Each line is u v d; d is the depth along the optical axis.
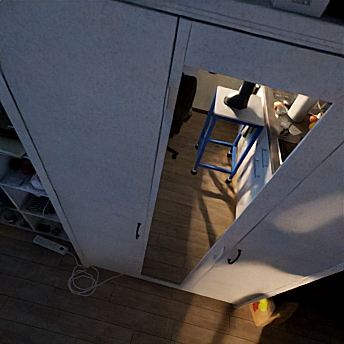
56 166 0.789
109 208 0.944
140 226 1.013
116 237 1.175
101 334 1.554
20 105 0.603
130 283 1.781
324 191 0.607
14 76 0.536
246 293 1.438
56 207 1.046
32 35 0.451
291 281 1.130
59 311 1.599
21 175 1.402
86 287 1.717
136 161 0.677
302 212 0.695
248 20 0.339
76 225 1.168
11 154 1.053
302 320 1.802
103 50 0.443
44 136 0.680
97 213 1.006
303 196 0.639
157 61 0.437
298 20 0.327
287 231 0.793
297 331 1.748
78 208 1.009
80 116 0.588
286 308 1.569
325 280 1.603
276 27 0.339
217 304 1.780
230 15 0.339
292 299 1.631
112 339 1.546
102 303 1.668
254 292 1.388
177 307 1.725
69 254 1.847
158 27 0.392
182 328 1.645
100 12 0.393
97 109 0.558
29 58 0.491
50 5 0.402
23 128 0.669
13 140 1.080
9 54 0.494
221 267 1.186
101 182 0.806
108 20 0.400
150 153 0.638
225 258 1.085
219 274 1.274
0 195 1.507
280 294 1.757
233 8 0.332
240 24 0.354
